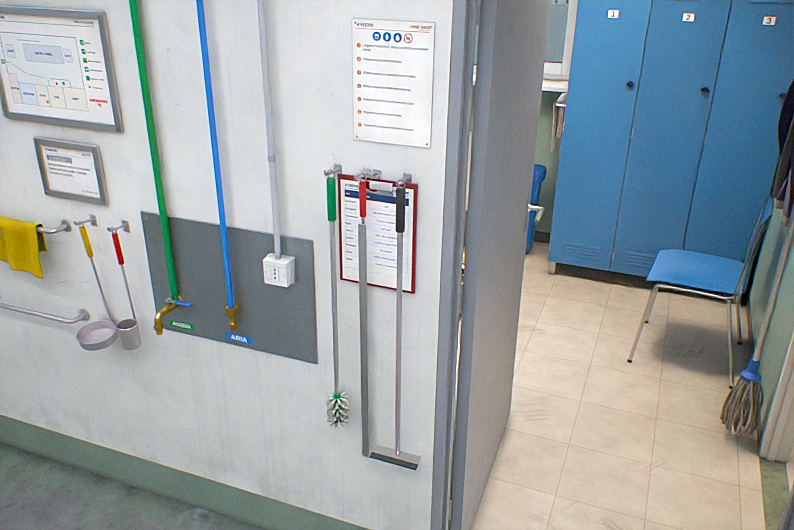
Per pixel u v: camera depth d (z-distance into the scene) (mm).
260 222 2133
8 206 2516
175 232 2269
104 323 2548
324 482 2476
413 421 2218
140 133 2167
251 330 2316
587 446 3114
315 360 2265
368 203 1959
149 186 2238
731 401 3076
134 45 2048
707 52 3733
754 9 3580
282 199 2070
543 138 4744
